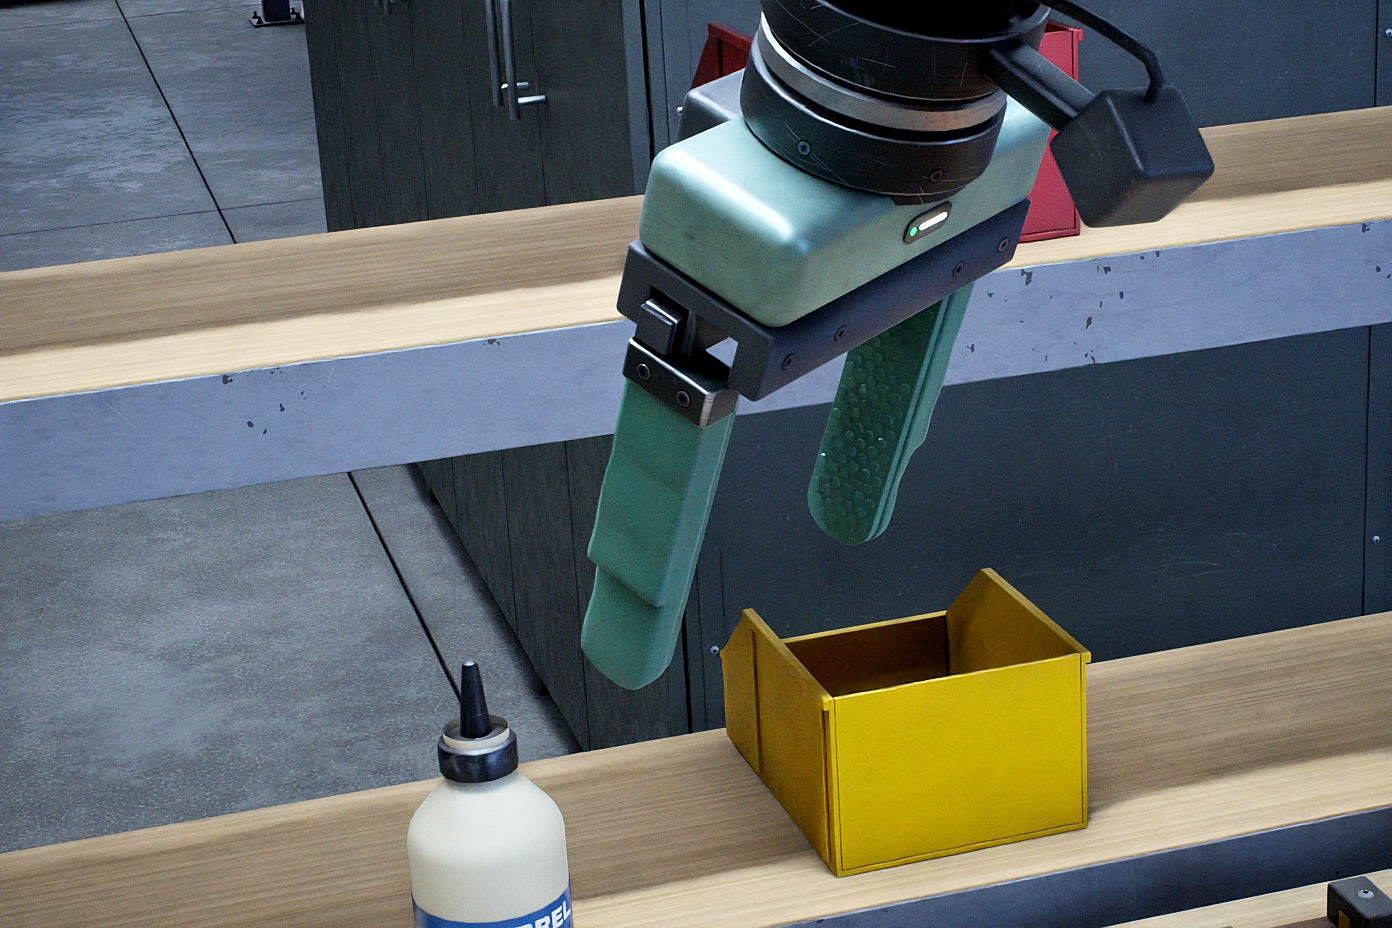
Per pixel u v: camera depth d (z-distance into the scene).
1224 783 1.389
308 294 1.225
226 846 1.389
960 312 0.707
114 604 4.237
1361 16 2.821
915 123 0.597
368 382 1.132
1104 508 2.917
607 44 2.672
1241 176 1.344
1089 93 0.579
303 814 1.420
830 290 0.610
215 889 1.342
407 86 4.032
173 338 1.165
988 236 0.667
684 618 2.817
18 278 1.290
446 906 1.088
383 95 4.301
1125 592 2.957
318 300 1.213
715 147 0.610
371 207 4.651
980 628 1.451
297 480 4.785
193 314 1.203
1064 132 0.569
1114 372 2.868
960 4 0.582
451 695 3.803
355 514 4.587
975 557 2.890
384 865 1.357
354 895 1.327
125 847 1.395
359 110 4.620
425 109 3.892
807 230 0.591
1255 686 1.505
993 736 1.315
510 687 3.818
